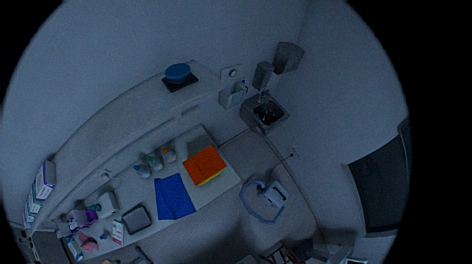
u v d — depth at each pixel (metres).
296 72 0.856
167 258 1.389
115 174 0.900
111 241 0.713
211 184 0.877
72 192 0.618
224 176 0.894
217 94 0.840
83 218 0.676
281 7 0.297
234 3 0.276
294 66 0.740
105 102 0.420
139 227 0.769
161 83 0.445
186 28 0.342
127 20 0.201
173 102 0.405
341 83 0.498
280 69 0.753
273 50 0.659
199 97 0.421
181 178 0.895
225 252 1.419
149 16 0.230
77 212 0.643
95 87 0.334
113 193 0.839
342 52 0.316
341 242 0.867
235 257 1.384
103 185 0.875
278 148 1.759
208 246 1.459
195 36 0.394
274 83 1.117
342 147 0.753
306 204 1.574
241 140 1.967
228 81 0.755
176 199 0.843
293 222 1.498
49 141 0.292
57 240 1.049
